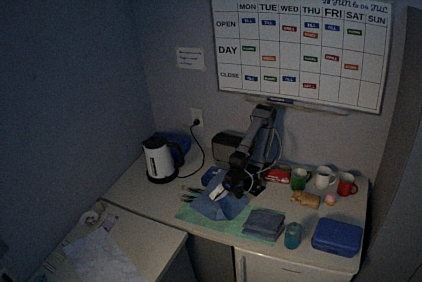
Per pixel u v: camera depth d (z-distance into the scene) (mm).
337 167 1510
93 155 1410
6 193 933
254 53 1333
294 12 1143
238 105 1550
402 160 895
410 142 818
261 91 1434
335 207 1320
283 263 1187
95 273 1094
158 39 1506
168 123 1829
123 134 1607
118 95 1507
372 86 1177
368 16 1012
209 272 1528
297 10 1132
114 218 1363
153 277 1087
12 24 814
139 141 1757
